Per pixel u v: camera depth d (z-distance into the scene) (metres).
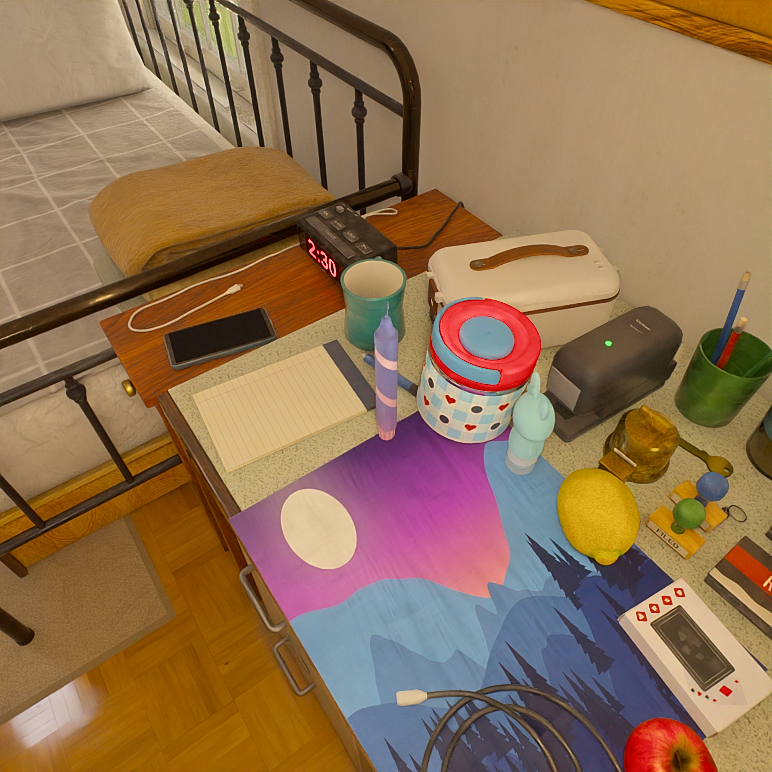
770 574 0.566
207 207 1.067
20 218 1.344
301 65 1.354
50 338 1.085
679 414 0.719
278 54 1.314
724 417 0.686
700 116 0.665
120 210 1.064
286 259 0.956
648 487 0.651
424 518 0.624
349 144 1.333
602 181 0.813
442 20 0.928
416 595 0.570
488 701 0.499
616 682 0.519
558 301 0.725
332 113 1.334
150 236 0.991
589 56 0.746
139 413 1.129
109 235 1.043
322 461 0.674
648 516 0.628
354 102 1.129
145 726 1.166
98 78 1.663
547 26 0.777
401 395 0.739
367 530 0.615
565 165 0.854
